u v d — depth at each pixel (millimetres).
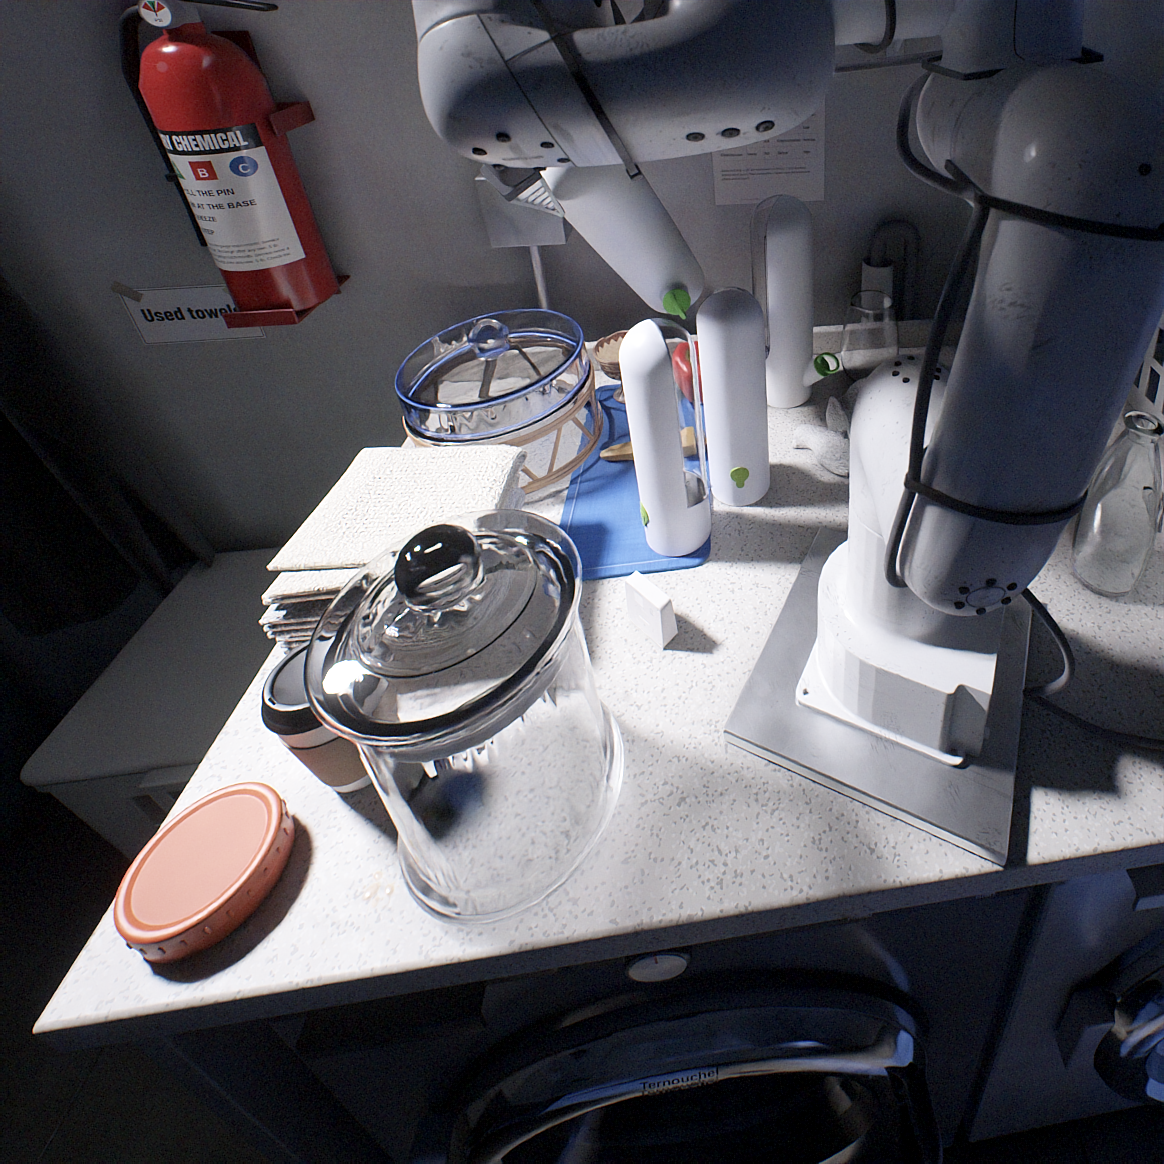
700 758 482
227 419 1005
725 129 275
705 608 591
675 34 249
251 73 743
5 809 1140
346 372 997
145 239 875
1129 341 255
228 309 930
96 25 764
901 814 443
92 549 991
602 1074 514
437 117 258
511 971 399
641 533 661
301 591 490
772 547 651
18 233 851
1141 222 233
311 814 450
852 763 466
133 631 1160
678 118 263
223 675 890
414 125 856
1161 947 626
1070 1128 889
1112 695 522
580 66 245
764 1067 529
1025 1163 863
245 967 383
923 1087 589
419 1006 466
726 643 561
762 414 666
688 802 457
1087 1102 855
